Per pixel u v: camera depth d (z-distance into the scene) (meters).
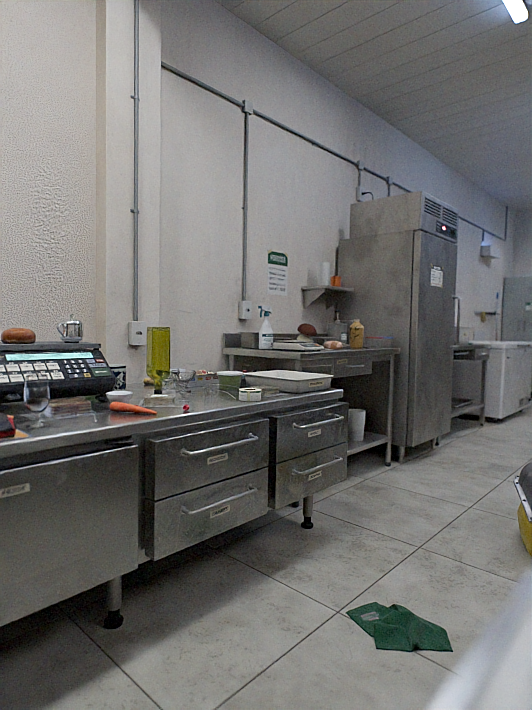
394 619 1.536
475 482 3.001
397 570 1.887
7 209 1.931
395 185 4.393
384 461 3.437
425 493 2.782
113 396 1.562
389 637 1.457
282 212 3.214
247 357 2.949
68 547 1.194
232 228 2.874
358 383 3.571
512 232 7.283
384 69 3.360
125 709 1.181
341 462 2.138
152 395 1.696
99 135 2.172
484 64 3.273
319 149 3.489
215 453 1.555
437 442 3.939
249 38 2.899
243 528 2.252
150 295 2.348
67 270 2.129
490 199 6.429
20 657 1.357
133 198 2.249
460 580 1.820
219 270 2.813
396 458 3.523
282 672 1.318
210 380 2.255
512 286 6.969
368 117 3.977
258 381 2.174
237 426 1.626
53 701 1.201
